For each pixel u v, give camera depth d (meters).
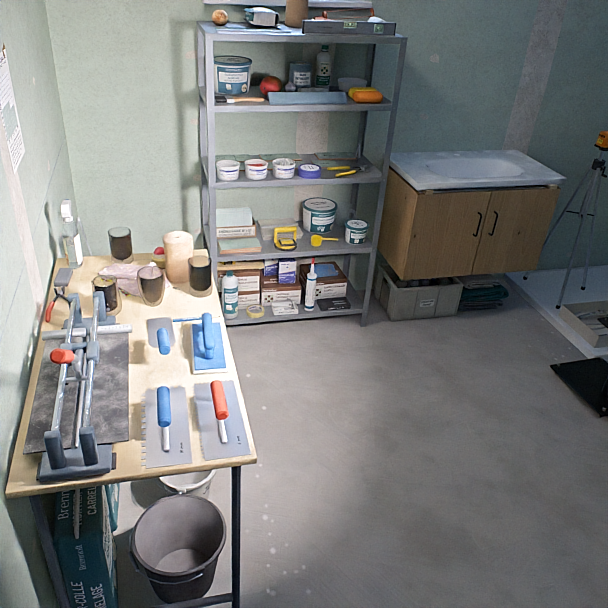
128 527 2.072
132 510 2.134
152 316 1.845
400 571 1.979
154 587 1.813
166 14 2.540
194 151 2.887
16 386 1.455
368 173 2.798
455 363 2.986
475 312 3.415
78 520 1.548
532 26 2.941
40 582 1.538
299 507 2.181
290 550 2.026
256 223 3.145
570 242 3.756
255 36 2.310
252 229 2.981
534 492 2.297
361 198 3.239
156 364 1.641
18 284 1.562
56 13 2.445
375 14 2.738
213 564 1.787
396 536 2.095
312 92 2.531
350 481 2.298
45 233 2.011
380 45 2.819
